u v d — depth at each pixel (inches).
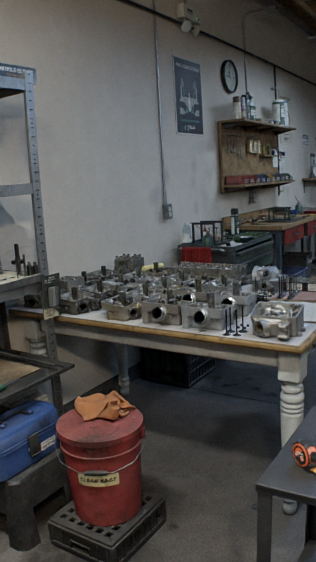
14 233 100.74
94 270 122.47
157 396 127.29
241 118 172.13
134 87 131.02
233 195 185.64
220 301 84.79
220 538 74.21
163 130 143.96
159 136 142.43
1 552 72.63
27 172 102.46
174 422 113.02
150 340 86.39
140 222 137.31
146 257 140.74
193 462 96.21
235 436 105.05
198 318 78.56
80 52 112.71
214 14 166.05
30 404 83.01
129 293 93.23
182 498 85.03
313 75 264.51
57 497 86.83
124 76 127.11
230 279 100.00
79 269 117.91
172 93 146.76
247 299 82.49
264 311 75.60
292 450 49.82
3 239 98.46
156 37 136.75
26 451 75.61
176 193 152.00
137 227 136.29
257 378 134.52
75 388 119.05
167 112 145.13
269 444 100.81
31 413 79.54
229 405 119.74
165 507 78.59
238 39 182.92
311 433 52.84
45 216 107.67
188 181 157.56
